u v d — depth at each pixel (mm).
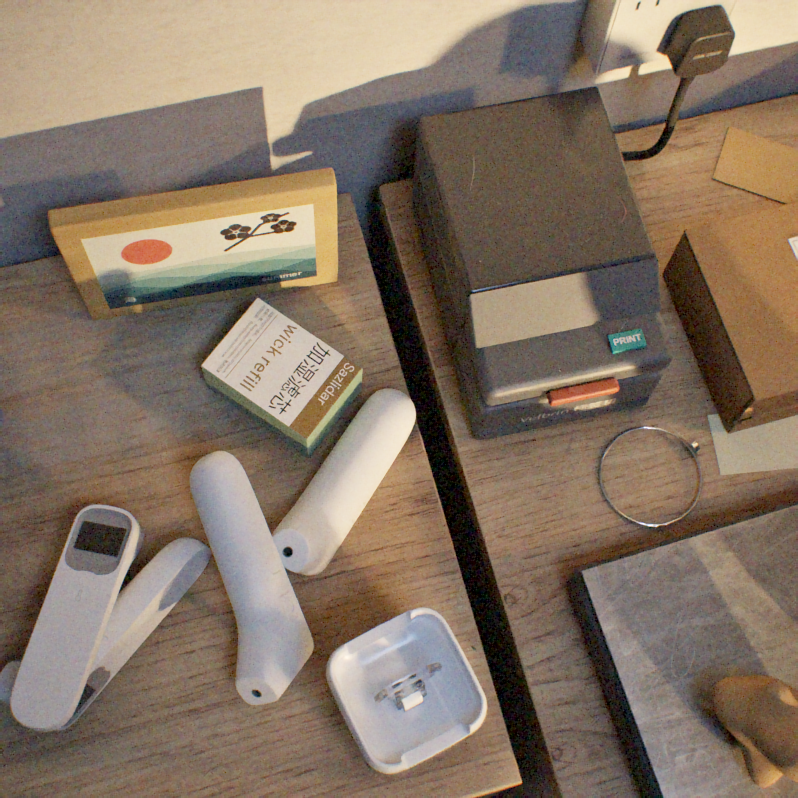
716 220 862
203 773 714
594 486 787
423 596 757
